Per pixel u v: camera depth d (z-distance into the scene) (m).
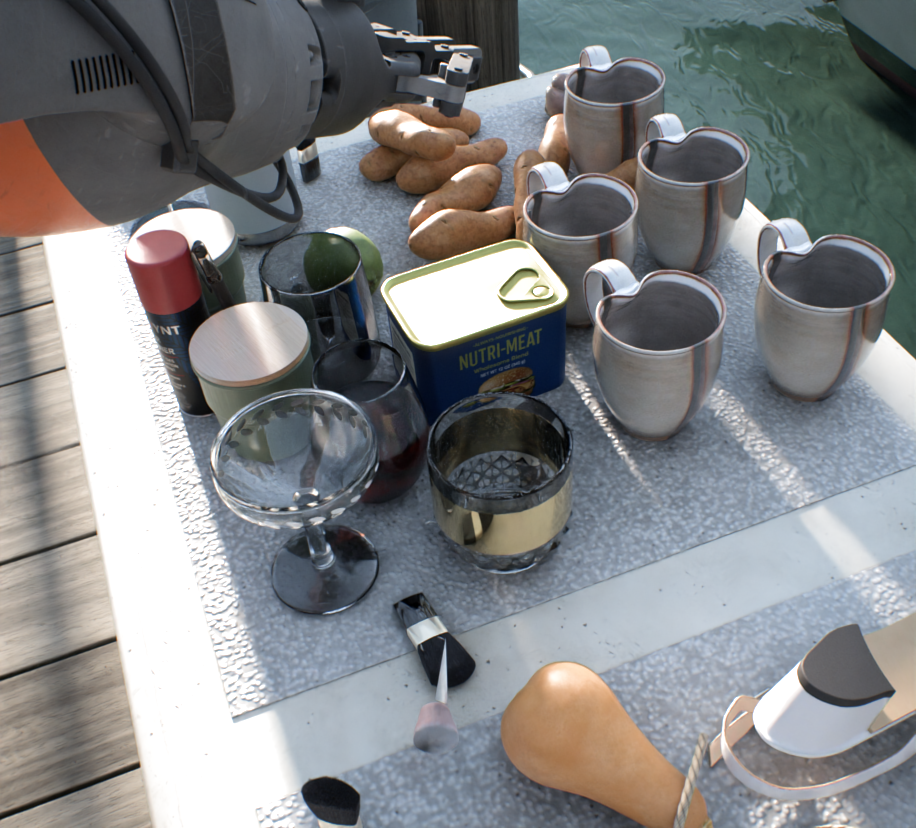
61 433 1.655
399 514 0.738
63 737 1.291
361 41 0.547
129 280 0.943
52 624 1.407
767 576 0.685
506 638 0.665
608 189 0.832
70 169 0.401
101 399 0.840
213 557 0.722
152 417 0.822
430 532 0.725
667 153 0.881
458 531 0.659
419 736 0.582
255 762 0.617
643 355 0.688
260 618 0.685
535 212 0.835
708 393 0.730
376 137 1.002
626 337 0.777
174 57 0.376
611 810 0.583
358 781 0.604
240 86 0.406
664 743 0.609
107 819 1.214
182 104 0.384
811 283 0.790
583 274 0.798
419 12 2.329
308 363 0.741
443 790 0.597
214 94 0.389
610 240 0.783
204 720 0.638
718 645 0.651
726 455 0.758
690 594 0.679
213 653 0.670
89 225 0.438
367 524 0.734
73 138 0.391
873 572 0.681
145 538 0.739
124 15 0.358
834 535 0.705
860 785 0.585
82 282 0.947
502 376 0.780
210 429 0.807
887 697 0.540
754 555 0.697
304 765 0.614
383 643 0.666
